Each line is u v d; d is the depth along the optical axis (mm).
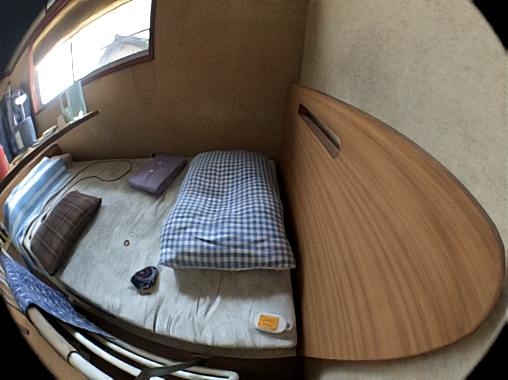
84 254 343
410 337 64
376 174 162
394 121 191
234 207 480
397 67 156
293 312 333
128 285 323
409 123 161
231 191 552
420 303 72
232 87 737
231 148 948
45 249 219
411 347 57
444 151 109
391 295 109
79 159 907
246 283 389
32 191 356
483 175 58
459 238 55
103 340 161
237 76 703
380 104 217
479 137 59
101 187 621
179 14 464
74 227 355
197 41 574
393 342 79
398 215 124
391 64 167
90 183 636
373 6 143
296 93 528
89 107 673
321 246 303
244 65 670
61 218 327
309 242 374
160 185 614
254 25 542
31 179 385
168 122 827
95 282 290
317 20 405
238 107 803
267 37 582
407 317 79
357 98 284
